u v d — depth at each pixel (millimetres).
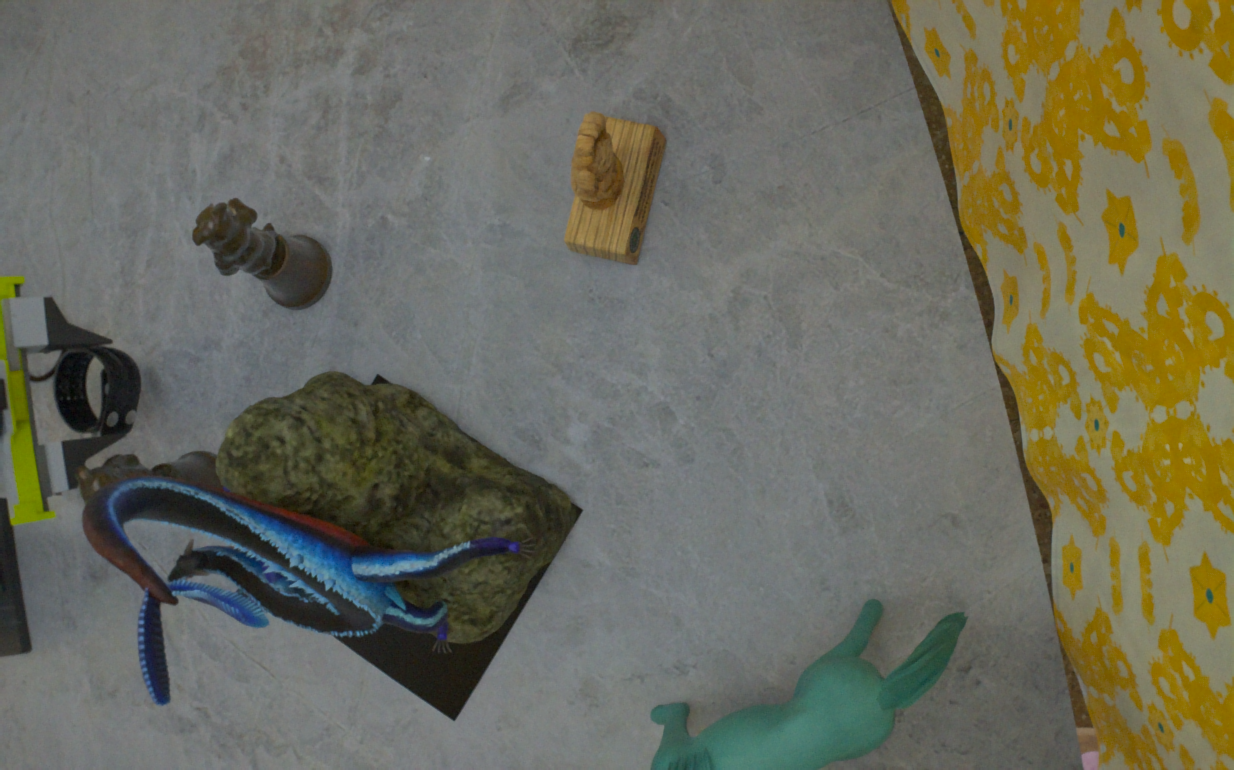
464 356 737
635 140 733
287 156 770
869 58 782
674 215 757
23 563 704
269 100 781
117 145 775
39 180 770
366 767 676
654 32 788
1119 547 577
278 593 601
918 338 738
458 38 789
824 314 742
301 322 743
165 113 780
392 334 741
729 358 736
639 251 748
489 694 688
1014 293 691
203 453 712
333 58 787
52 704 681
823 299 744
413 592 652
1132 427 525
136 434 726
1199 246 403
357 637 693
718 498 716
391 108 777
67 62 793
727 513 714
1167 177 433
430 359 737
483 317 743
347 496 589
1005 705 683
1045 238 607
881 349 736
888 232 754
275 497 550
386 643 693
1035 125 565
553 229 756
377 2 797
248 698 685
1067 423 628
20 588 697
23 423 597
